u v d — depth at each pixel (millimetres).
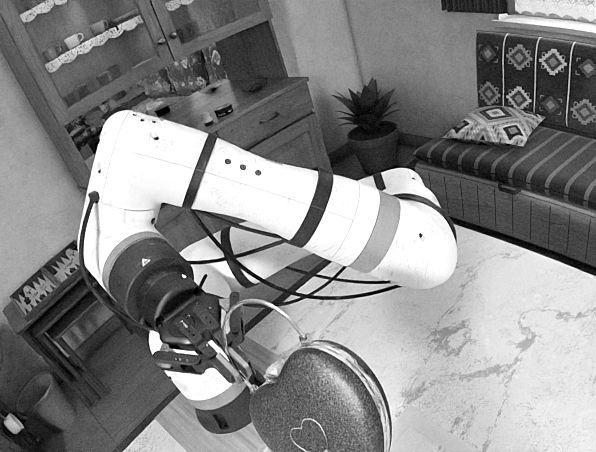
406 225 643
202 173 506
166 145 473
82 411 2090
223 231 807
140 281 504
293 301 888
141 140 457
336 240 620
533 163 1878
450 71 2322
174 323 514
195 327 515
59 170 1696
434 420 853
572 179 1779
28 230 1727
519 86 2001
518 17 1905
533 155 1919
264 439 526
